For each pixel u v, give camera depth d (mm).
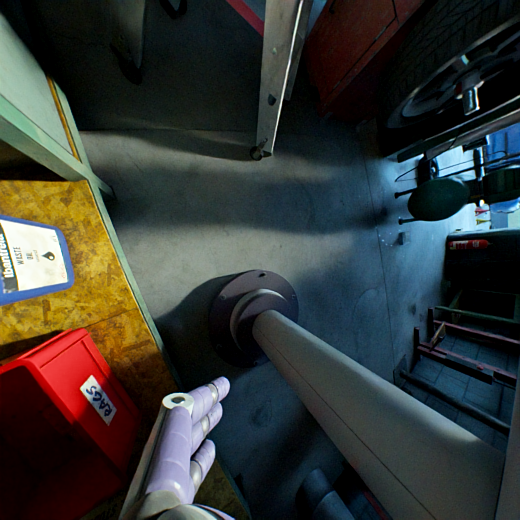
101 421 319
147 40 555
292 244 902
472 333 1697
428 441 172
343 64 734
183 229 642
